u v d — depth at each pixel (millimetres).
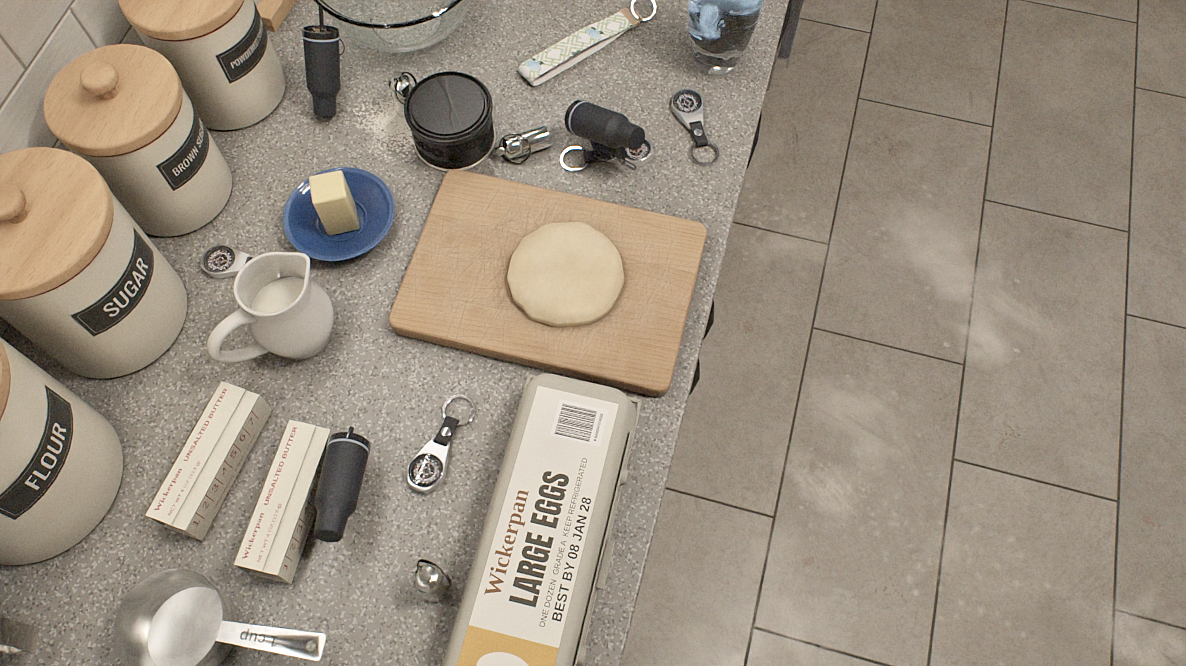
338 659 772
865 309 1929
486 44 1055
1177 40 2235
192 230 944
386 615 787
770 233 2008
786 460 1792
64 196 756
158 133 826
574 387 800
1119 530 1731
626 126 911
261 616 787
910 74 2193
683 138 998
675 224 931
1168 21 2261
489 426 859
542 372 882
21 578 801
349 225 931
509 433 856
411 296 897
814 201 2042
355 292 919
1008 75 2191
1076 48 2226
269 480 798
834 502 1755
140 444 853
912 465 1785
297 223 936
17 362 701
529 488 762
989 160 2089
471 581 734
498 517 752
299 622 785
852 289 1949
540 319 878
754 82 1030
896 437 1809
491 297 896
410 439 854
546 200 944
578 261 894
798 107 2153
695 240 923
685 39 1057
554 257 896
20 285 722
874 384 1857
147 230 937
